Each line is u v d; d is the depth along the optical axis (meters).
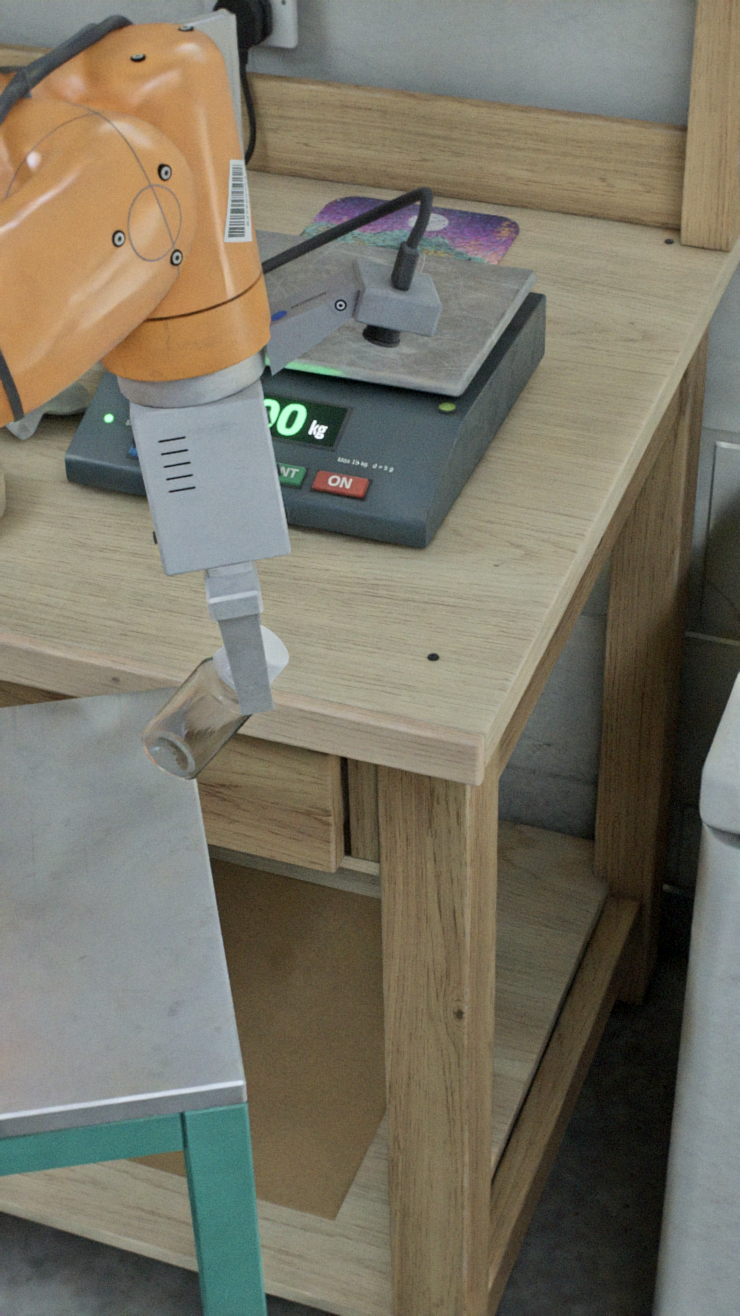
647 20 1.747
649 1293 2.008
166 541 0.919
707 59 1.676
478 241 1.792
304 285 1.561
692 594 2.079
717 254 1.767
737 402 1.931
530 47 1.799
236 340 0.873
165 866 1.133
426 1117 1.559
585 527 1.446
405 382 1.453
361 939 2.147
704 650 2.109
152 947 1.084
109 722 1.231
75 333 0.742
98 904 1.110
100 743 1.216
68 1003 1.054
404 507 1.410
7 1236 2.078
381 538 1.420
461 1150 1.567
